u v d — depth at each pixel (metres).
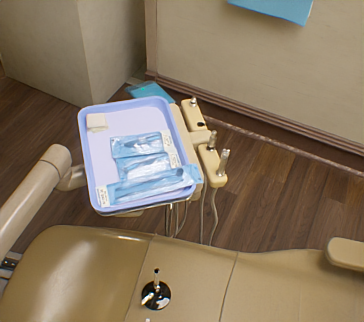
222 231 1.949
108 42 2.224
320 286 1.269
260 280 1.245
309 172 2.179
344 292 1.265
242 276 1.243
